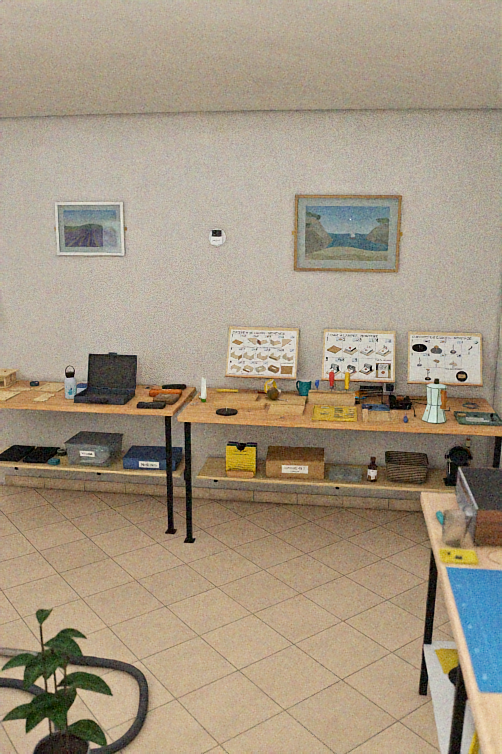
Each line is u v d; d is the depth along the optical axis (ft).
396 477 13.508
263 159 13.378
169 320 14.407
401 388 14.033
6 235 14.490
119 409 12.915
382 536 13.382
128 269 14.280
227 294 14.102
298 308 13.959
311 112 13.047
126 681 9.071
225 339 14.328
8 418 15.483
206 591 11.356
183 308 14.304
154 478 15.297
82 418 15.215
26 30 7.513
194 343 14.444
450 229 13.177
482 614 5.687
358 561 12.388
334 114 12.995
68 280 14.523
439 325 13.630
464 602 5.873
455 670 7.779
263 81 10.401
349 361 13.687
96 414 15.143
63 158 13.935
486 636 5.377
